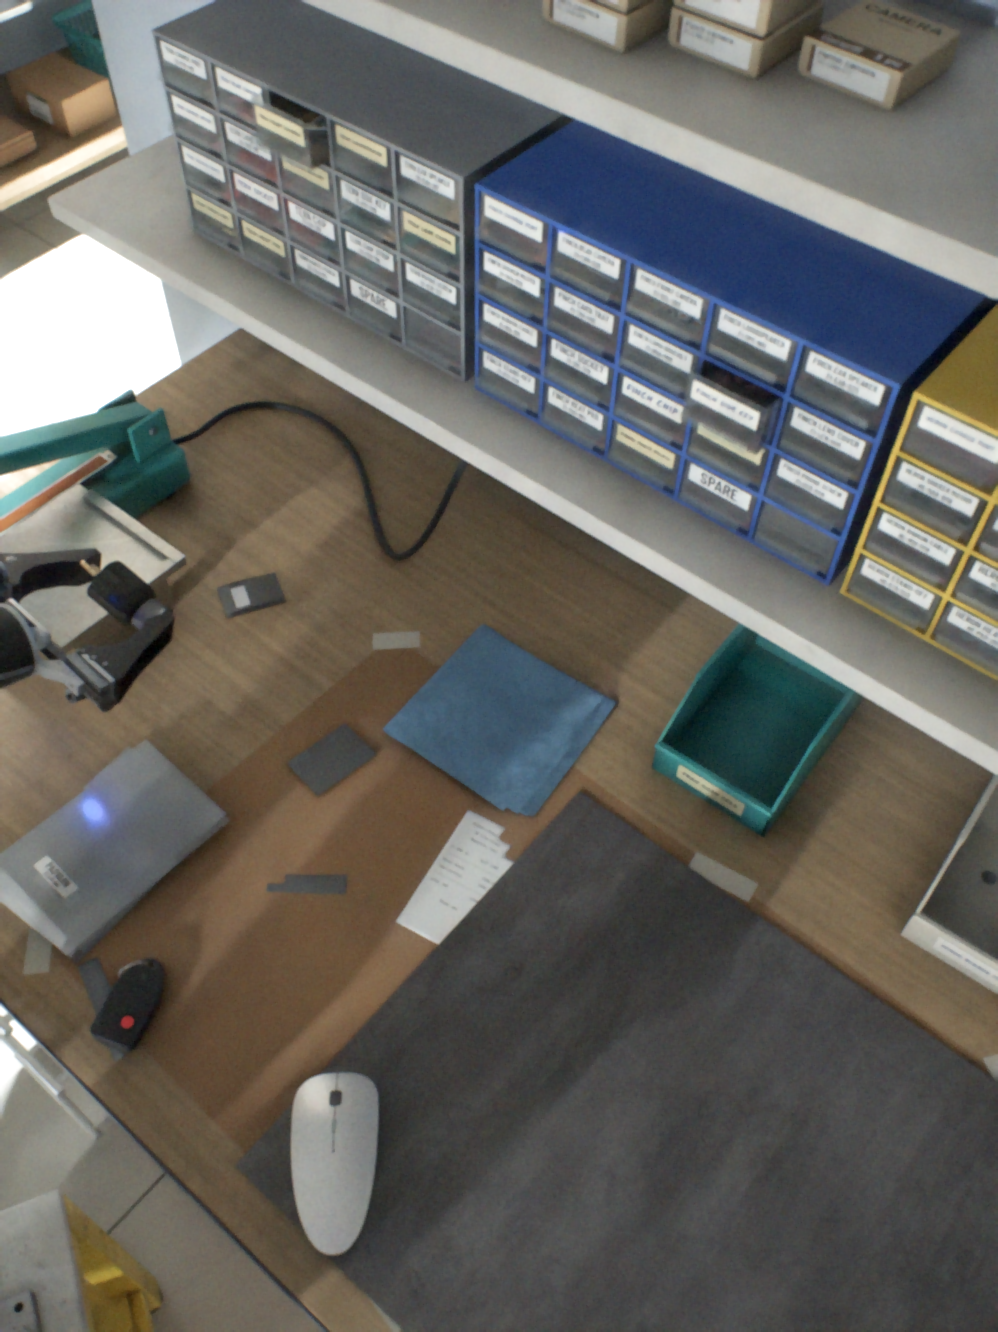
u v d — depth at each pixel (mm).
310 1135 771
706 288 686
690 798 959
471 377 886
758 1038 839
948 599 707
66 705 1004
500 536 1130
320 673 1029
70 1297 1115
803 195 548
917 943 884
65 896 878
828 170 547
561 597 1085
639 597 1087
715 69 603
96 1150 1646
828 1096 815
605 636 1059
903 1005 857
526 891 905
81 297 2811
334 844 928
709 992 858
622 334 747
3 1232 1148
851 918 897
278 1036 835
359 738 985
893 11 604
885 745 993
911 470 667
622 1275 746
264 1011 846
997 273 511
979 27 636
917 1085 820
